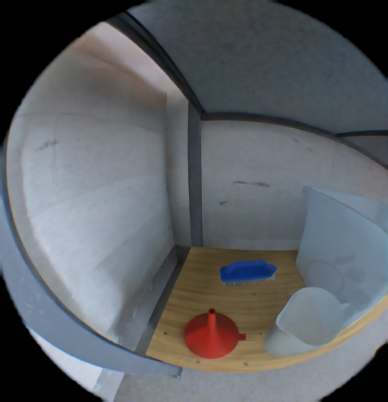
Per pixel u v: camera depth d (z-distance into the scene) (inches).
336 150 14.90
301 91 5.45
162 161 19.34
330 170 16.55
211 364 5.16
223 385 5.31
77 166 5.86
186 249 26.43
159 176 19.02
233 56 3.55
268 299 11.09
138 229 14.68
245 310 10.20
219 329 6.72
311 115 8.85
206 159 19.46
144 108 11.89
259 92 7.39
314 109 7.36
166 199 22.16
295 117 10.82
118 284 10.19
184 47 2.75
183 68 4.65
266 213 21.27
